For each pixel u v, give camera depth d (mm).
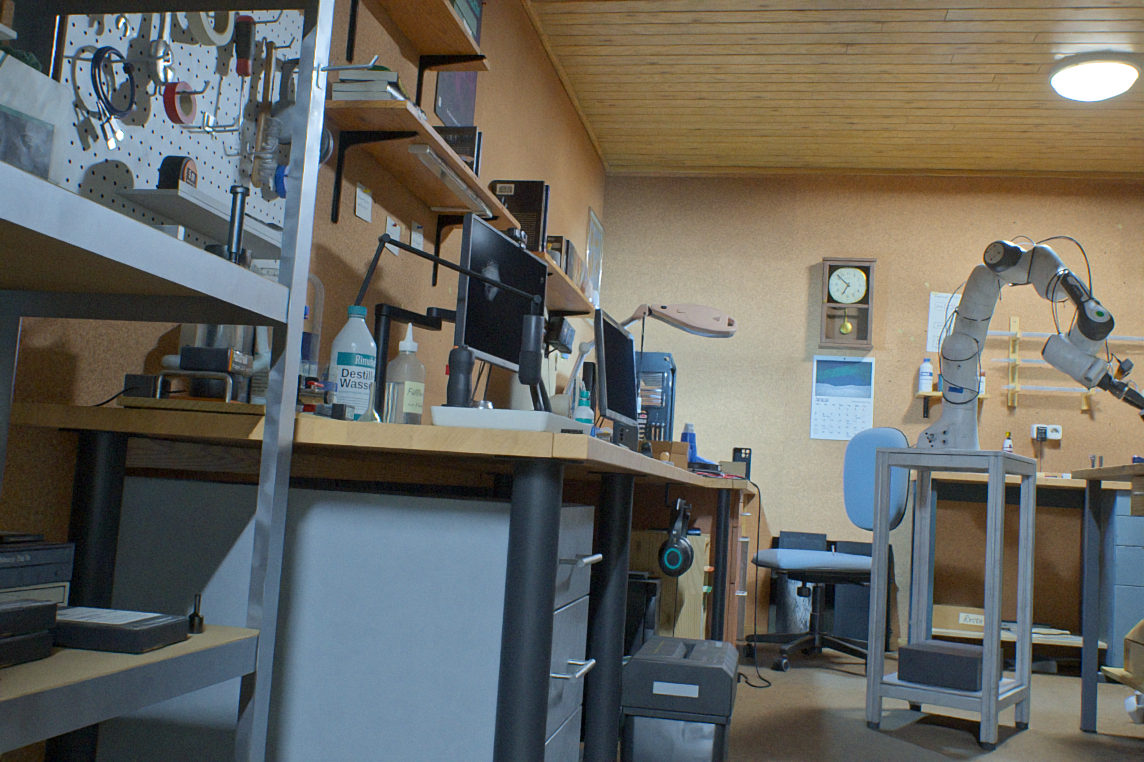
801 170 5557
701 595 3296
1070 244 5312
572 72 4495
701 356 5569
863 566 4433
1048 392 5254
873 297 5450
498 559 1367
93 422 1321
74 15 1415
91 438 1363
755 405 5494
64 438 1473
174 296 1260
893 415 5370
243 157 1879
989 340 5329
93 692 880
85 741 1338
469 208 2909
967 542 5243
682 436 4338
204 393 1412
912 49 4043
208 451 1772
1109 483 4619
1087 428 5204
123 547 1458
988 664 3164
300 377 1506
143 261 923
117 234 885
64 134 1222
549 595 1256
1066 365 3123
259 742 1172
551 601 1259
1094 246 5291
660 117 4962
